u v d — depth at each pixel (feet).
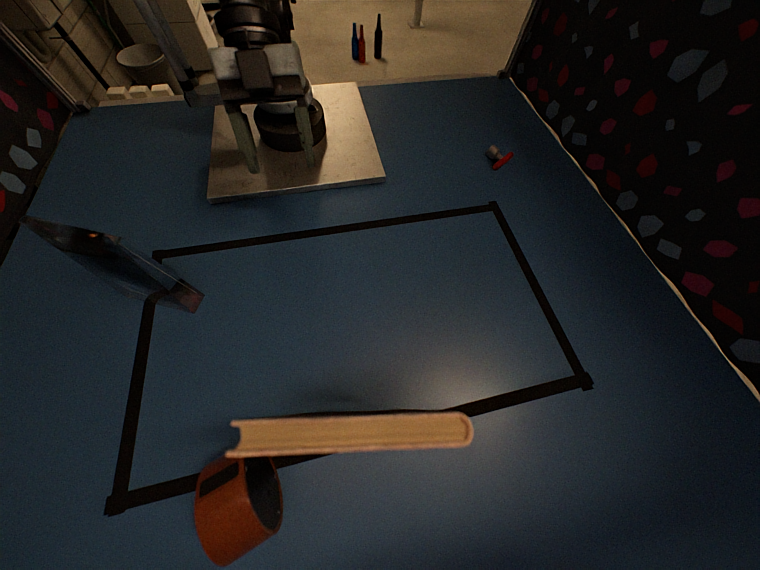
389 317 1.501
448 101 2.473
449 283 1.615
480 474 1.188
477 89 2.584
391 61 7.533
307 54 7.513
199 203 1.810
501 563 1.059
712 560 1.090
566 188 2.023
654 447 1.265
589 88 1.981
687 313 1.591
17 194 1.703
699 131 1.432
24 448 1.161
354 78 7.063
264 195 1.834
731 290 1.424
